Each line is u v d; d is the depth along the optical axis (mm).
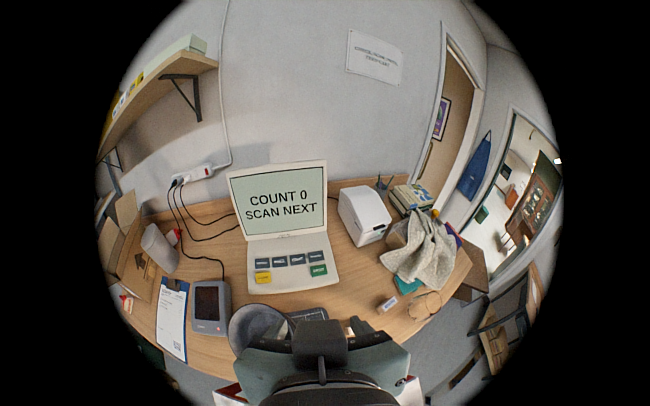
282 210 374
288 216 388
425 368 411
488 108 575
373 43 324
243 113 386
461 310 752
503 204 2740
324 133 546
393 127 615
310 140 546
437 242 378
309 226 423
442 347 519
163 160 295
